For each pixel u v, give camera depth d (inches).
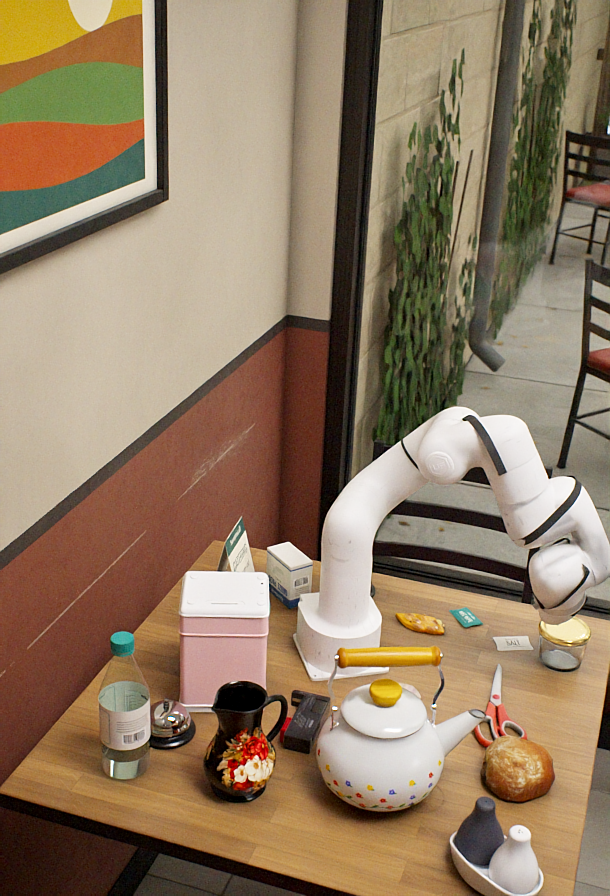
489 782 61.20
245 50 82.86
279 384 104.73
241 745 58.66
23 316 60.27
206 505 91.98
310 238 99.57
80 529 71.13
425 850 57.44
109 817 58.59
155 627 74.64
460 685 70.29
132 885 90.80
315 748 64.26
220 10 77.41
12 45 54.10
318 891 55.37
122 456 75.11
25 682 67.78
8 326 59.05
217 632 64.23
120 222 68.94
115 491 75.04
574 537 65.32
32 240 58.80
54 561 68.57
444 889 55.13
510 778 60.41
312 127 95.55
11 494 62.35
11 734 67.26
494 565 96.93
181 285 79.36
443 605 78.66
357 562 67.96
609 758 109.43
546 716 67.84
